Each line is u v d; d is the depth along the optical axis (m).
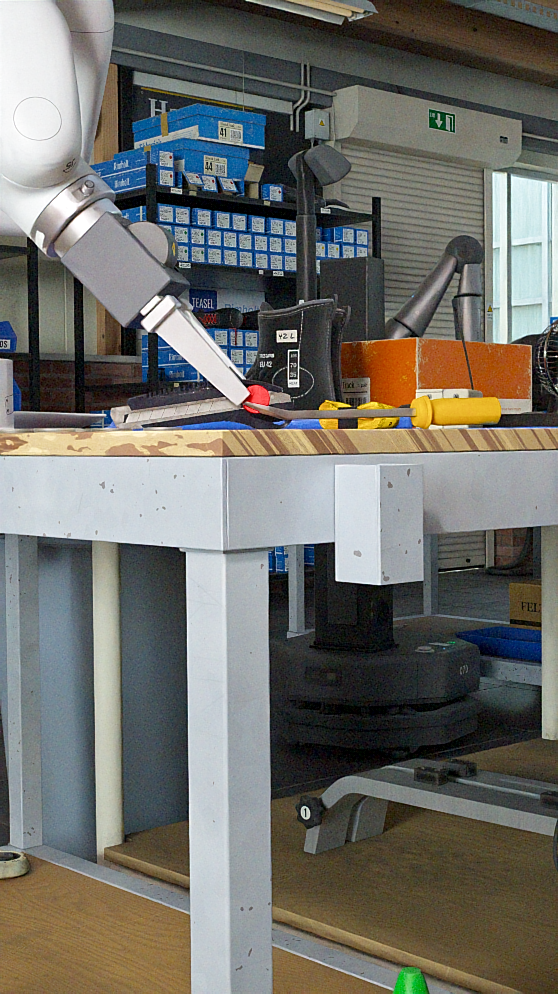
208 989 0.839
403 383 2.305
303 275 3.744
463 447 0.947
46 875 2.000
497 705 4.253
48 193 1.186
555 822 1.828
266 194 6.385
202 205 6.318
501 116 8.278
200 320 6.367
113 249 1.186
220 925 0.829
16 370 6.318
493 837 2.204
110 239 1.186
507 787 1.988
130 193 6.078
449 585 7.650
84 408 6.363
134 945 1.721
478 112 8.144
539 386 2.845
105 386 6.255
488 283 8.546
